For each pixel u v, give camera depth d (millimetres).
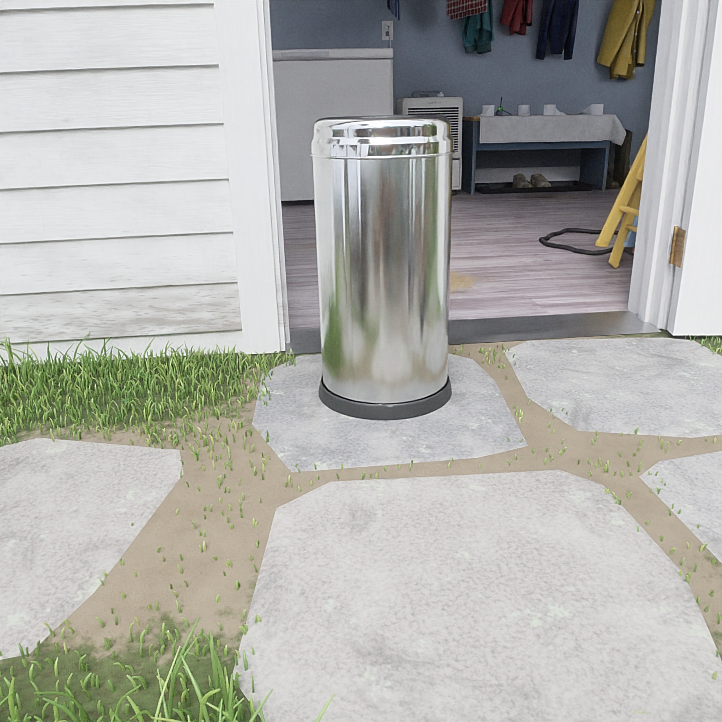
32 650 708
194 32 1315
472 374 1409
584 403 1261
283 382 1392
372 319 1155
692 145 1492
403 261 1120
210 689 653
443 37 4185
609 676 657
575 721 609
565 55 4210
